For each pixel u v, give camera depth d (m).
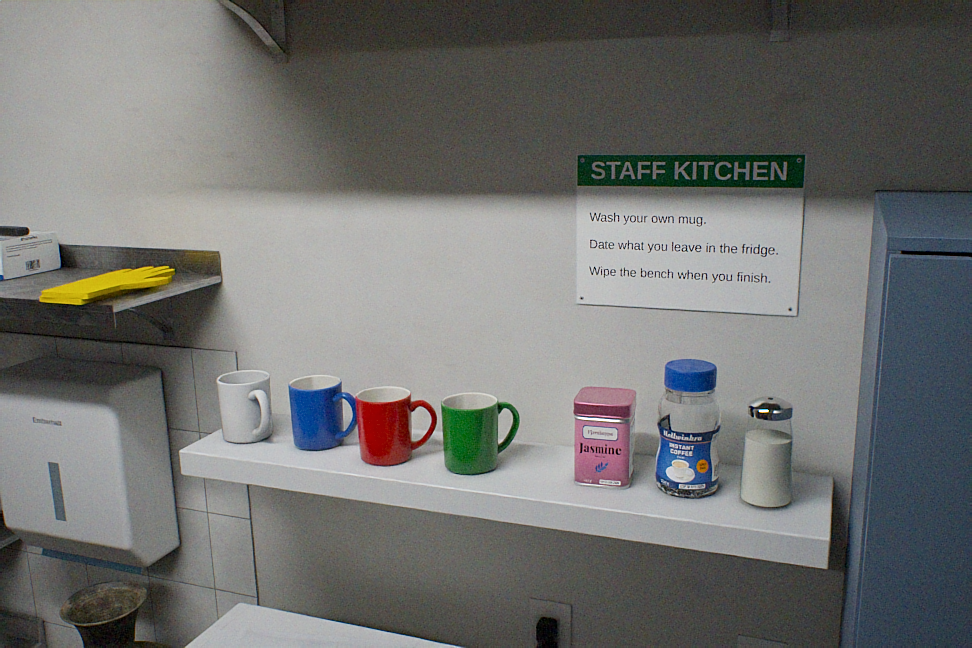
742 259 1.223
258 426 1.410
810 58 1.139
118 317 1.637
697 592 1.360
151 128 1.517
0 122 1.630
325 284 1.467
